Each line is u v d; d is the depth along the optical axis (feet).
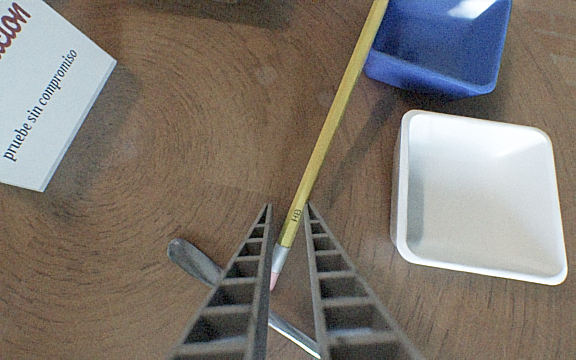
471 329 0.412
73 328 0.398
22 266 0.419
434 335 0.408
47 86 0.429
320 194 0.463
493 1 0.493
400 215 0.366
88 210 0.445
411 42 0.536
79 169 0.464
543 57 0.554
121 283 0.416
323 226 0.343
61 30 0.432
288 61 0.535
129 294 0.412
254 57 0.535
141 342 0.395
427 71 0.430
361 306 0.229
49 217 0.441
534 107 0.521
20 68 0.396
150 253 0.429
